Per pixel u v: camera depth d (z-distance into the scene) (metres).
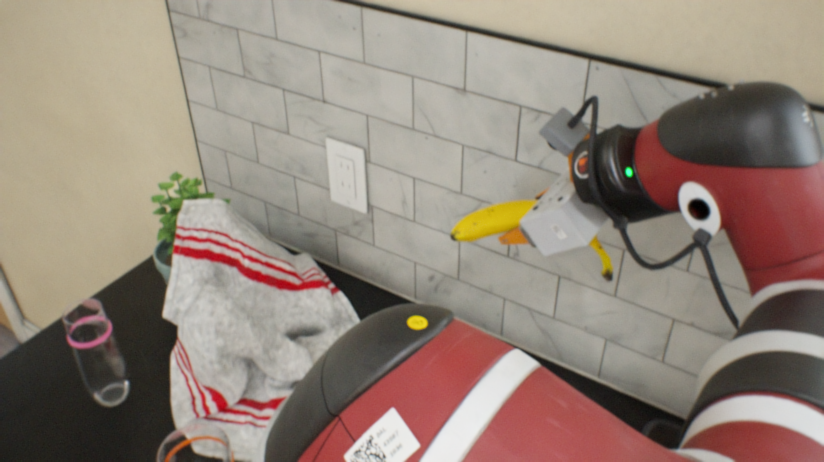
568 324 1.039
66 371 1.087
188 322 0.957
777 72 0.722
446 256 1.104
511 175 0.958
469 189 1.011
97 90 1.417
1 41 1.524
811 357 0.405
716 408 0.380
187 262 1.092
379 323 0.305
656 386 1.006
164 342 1.132
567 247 0.710
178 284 1.099
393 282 1.206
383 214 1.134
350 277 1.247
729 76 0.749
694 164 0.588
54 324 1.166
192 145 1.336
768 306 0.500
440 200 1.052
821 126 0.717
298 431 0.304
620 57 0.803
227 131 1.245
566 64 0.834
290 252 1.303
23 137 1.693
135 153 1.458
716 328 0.904
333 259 1.264
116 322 1.168
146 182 1.492
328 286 1.149
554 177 0.922
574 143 0.696
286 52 1.071
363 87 1.023
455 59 0.914
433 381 0.284
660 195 0.631
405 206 1.098
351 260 1.238
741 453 0.324
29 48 1.477
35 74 1.516
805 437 0.339
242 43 1.112
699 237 0.601
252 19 1.075
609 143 0.634
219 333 0.953
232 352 0.994
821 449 0.334
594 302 0.991
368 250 1.199
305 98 1.098
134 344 1.129
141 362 1.099
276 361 1.021
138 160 1.466
